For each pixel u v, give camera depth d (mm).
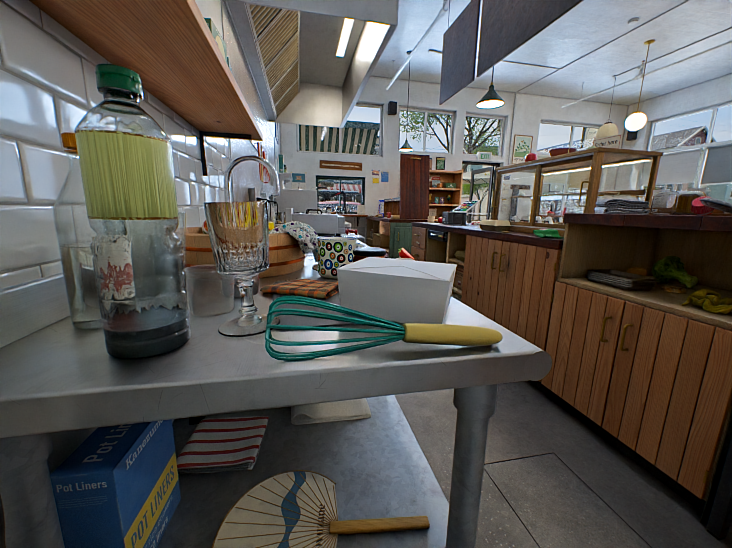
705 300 1141
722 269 1482
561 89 6396
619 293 1361
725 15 3938
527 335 1893
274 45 2129
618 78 5823
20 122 381
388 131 6210
